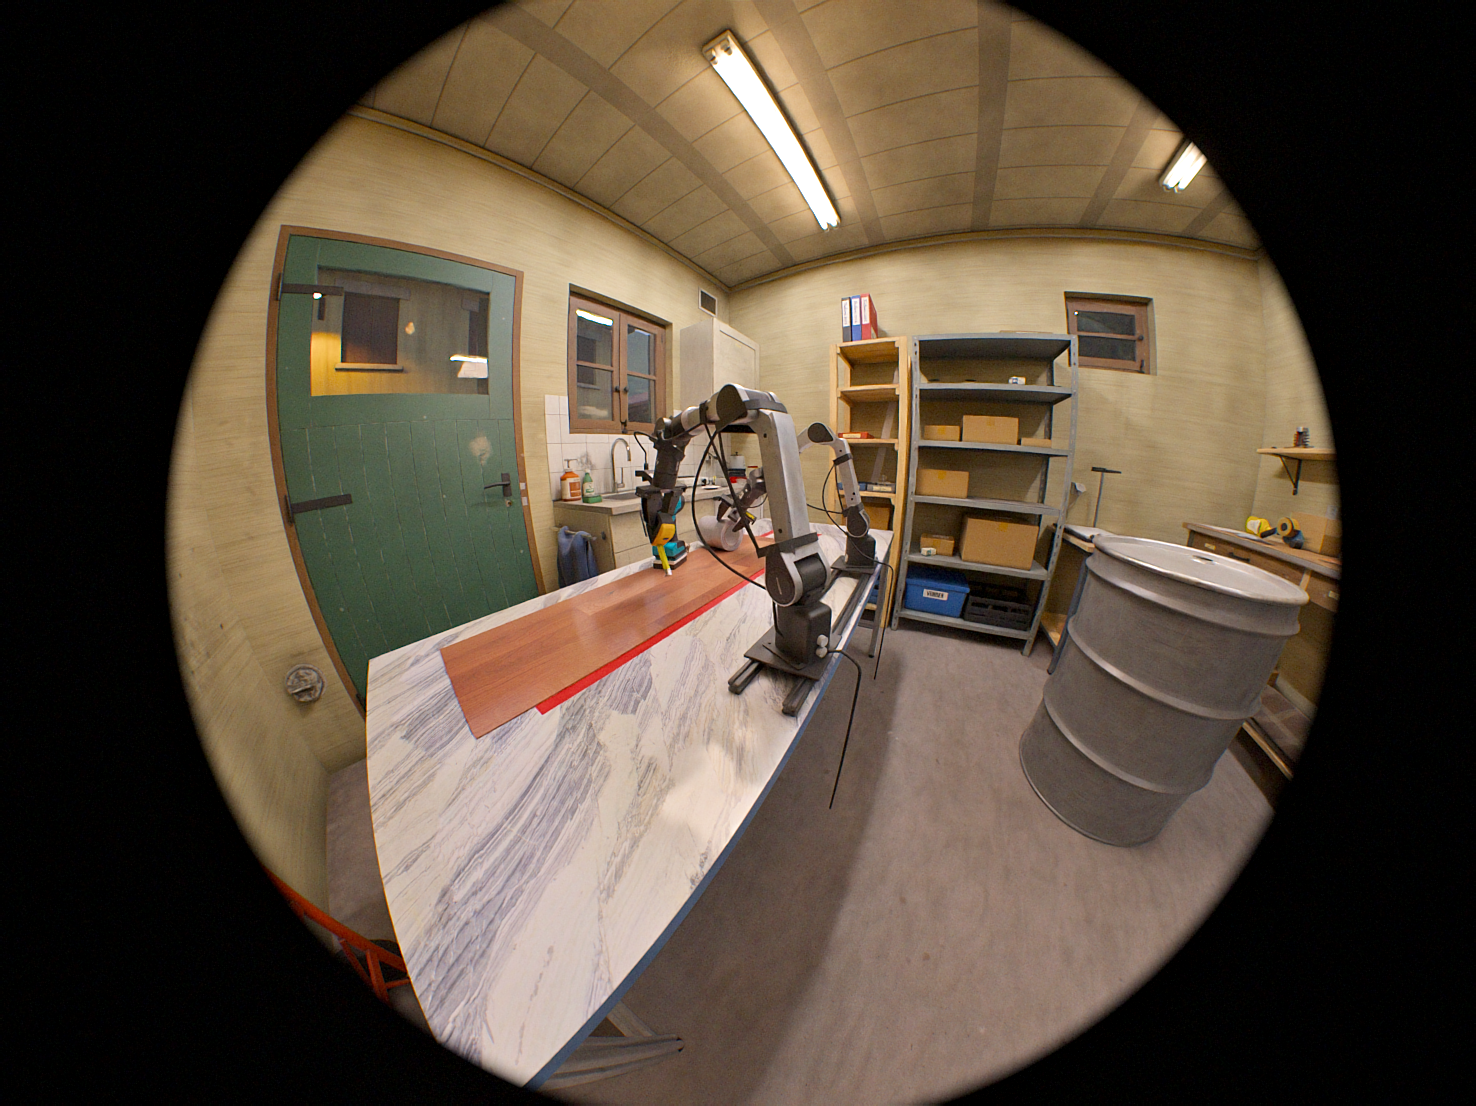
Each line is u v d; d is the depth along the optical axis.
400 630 0.813
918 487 1.645
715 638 0.554
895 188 1.072
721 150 0.910
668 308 1.793
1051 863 0.443
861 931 0.427
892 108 0.619
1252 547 0.463
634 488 1.832
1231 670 0.252
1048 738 0.691
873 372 1.885
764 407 0.416
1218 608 0.286
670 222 1.410
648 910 0.147
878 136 0.773
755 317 2.230
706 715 0.367
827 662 0.436
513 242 0.901
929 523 1.923
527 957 0.093
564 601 0.679
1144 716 0.409
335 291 0.421
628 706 0.374
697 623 0.608
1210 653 0.294
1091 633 0.612
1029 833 0.550
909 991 0.278
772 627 0.543
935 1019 0.210
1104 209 0.694
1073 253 0.982
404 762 0.209
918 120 0.646
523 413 1.184
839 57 0.440
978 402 1.573
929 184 0.992
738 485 1.997
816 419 2.190
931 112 0.592
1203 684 0.300
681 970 0.354
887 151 0.847
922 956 0.343
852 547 0.845
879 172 0.984
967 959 0.307
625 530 1.177
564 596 0.714
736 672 0.428
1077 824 0.500
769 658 0.452
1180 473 0.947
